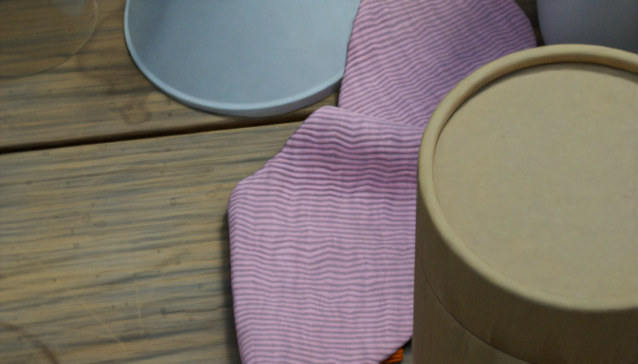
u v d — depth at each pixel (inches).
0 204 20.88
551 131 13.81
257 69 21.39
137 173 21.12
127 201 20.81
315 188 20.30
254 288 19.33
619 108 13.94
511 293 12.55
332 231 20.00
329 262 19.73
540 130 13.82
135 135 21.71
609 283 12.75
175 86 21.88
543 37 21.95
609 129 13.79
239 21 21.15
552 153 13.65
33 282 20.03
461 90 13.93
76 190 20.97
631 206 13.24
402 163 20.07
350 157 20.10
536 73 14.25
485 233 13.13
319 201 20.28
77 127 21.71
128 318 19.61
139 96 22.03
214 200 20.76
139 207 20.74
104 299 19.81
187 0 21.36
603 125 13.83
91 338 19.44
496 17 22.48
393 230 20.10
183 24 21.51
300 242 19.86
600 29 20.56
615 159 13.58
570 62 14.32
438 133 13.67
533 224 13.17
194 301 19.73
